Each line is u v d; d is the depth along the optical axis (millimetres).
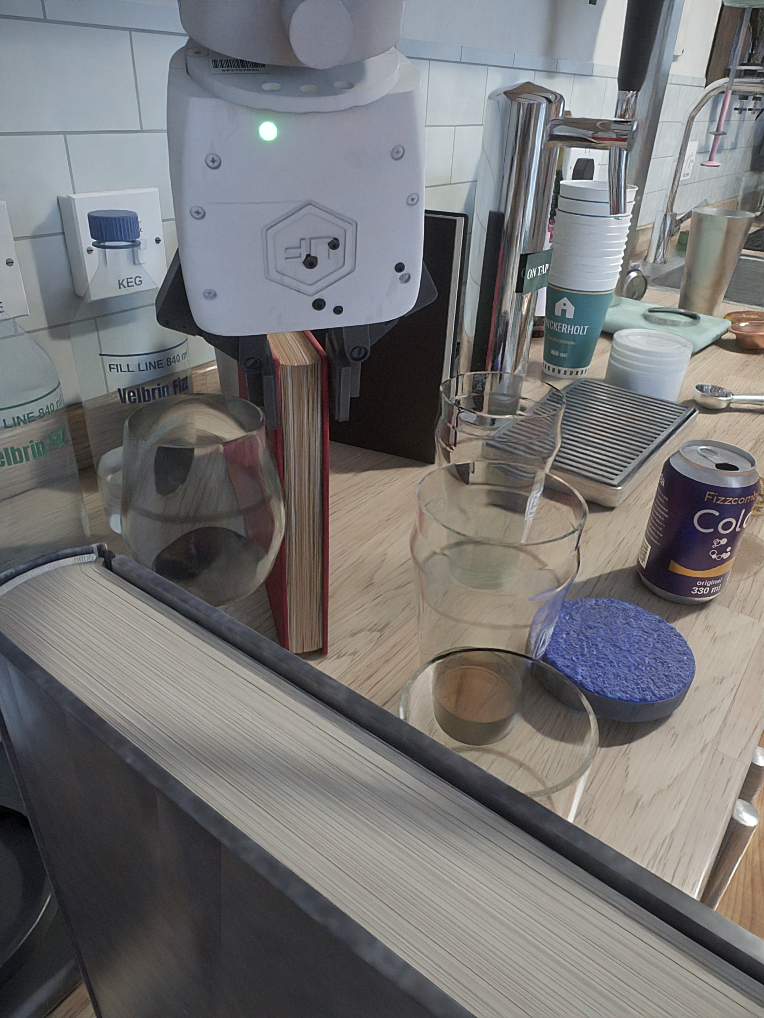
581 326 916
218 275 283
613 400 831
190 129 241
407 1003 88
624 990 91
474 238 740
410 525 624
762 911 1284
